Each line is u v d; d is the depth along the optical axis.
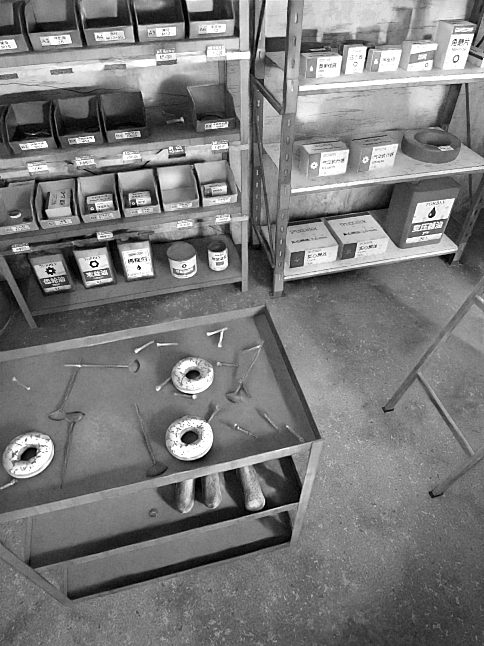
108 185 2.142
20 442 0.942
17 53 1.493
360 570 1.491
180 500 1.161
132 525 1.163
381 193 2.855
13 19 1.597
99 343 1.189
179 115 2.014
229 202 2.140
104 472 0.929
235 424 1.012
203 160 2.398
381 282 2.577
